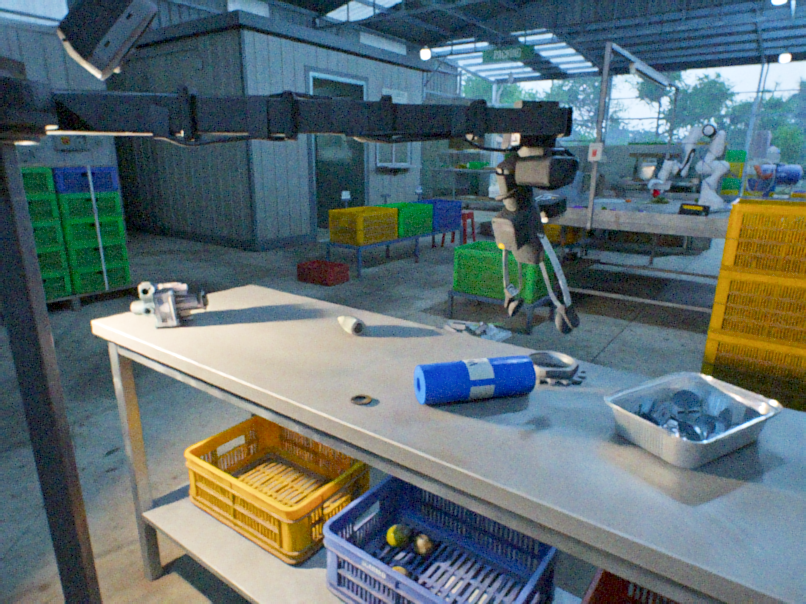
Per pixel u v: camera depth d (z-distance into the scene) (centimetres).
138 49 665.2
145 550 137.7
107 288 392.3
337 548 105.5
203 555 120.7
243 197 607.0
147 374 272.0
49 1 780.9
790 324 223.8
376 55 706.2
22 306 66.9
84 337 325.4
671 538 53.8
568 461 67.2
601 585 98.3
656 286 473.0
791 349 225.5
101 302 401.9
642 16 1203.8
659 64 1601.6
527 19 1342.6
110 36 64.6
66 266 368.5
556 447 70.4
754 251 225.7
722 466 66.5
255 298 141.7
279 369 95.0
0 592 136.5
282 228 642.0
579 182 356.3
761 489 62.0
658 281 492.5
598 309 398.8
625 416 71.1
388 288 454.6
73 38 63.4
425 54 981.5
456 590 109.8
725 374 261.1
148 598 135.2
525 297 337.2
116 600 134.4
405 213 533.7
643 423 67.5
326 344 107.8
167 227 717.7
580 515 57.1
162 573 142.6
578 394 86.3
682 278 506.1
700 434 74.2
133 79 686.0
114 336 115.5
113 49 65.1
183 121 58.7
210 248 637.1
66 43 63.9
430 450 69.4
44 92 50.7
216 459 143.7
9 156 63.3
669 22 1232.1
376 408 80.7
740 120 2489.4
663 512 57.7
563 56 1543.0
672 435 64.2
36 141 62.5
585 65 1666.0
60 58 574.0
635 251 650.8
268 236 625.5
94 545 153.2
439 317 374.3
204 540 125.3
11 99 47.5
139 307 116.4
